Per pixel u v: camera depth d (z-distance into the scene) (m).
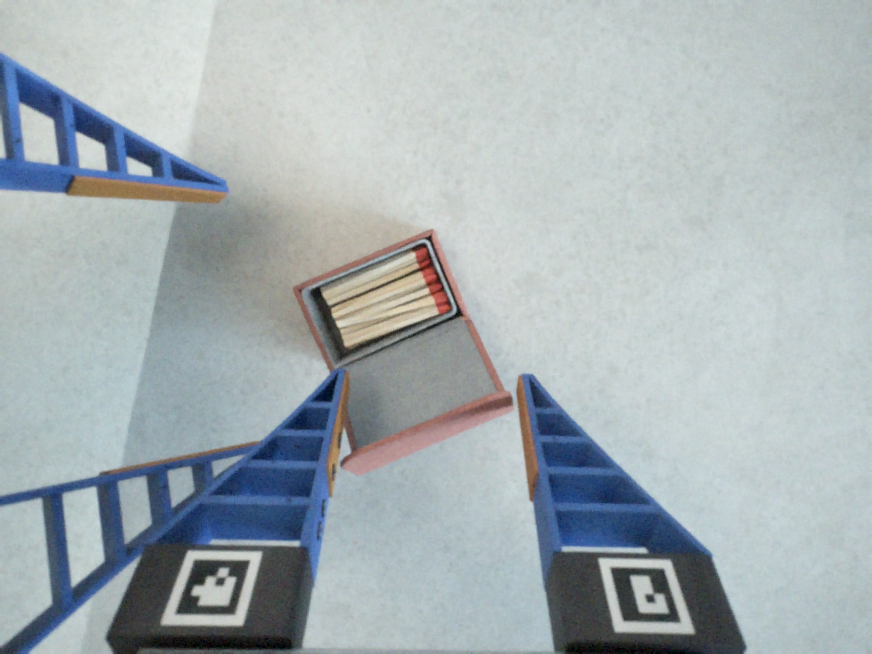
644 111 0.274
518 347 0.282
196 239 0.269
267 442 0.181
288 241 0.271
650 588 0.145
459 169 0.272
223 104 0.264
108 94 0.261
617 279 0.281
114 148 0.186
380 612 0.292
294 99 0.265
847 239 0.285
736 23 0.272
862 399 0.294
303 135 0.267
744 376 0.290
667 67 0.273
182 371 0.275
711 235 0.282
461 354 0.237
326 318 0.271
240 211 0.269
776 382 0.291
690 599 0.144
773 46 0.274
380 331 0.254
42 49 0.257
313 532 0.158
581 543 0.173
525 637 0.298
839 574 0.303
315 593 0.289
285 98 0.265
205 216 0.268
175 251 0.269
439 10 0.265
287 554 0.149
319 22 0.262
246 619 0.136
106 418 0.275
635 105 0.274
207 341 0.274
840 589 0.304
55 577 0.157
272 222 0.270
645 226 0.280
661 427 0.290
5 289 0.267
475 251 0.276
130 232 0.267
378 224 0.273
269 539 0.172
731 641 0.136
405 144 0.270
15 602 0.282
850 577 0.304
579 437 0.187
